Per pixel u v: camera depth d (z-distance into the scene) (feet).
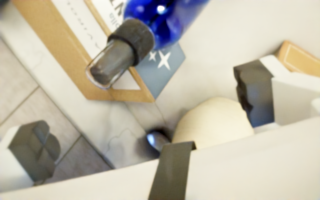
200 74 1.082
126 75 0.872
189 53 1.029
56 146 0.356
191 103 1.250
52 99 1.248
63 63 1.035
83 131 1.352
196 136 0.963
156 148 1.664
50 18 0.859
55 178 1.283
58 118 1.286
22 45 1.084
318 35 0.717
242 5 0.777
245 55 0.904
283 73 0.268
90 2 0.719
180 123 1.060
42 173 0.320
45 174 0.321
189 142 0.180
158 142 1.666
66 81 1.259
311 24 0.706
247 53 0.894
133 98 0.960
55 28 0.887
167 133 1.570
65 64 1.033
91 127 1.384
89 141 1.413
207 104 1.062
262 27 0.795
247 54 0.897
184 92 1.217
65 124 1.317
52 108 1.259
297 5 0.689
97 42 0.821
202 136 0.955
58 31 0.891
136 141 1.640
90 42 0.840
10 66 1.093
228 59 0.955
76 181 0.181
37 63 1.142
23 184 0.312
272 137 0.164
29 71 1.151
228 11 0.816
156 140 1.661
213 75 1.050
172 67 0.983
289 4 0.700
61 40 0.922
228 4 0.798
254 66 0.297
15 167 0.303
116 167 1.528
